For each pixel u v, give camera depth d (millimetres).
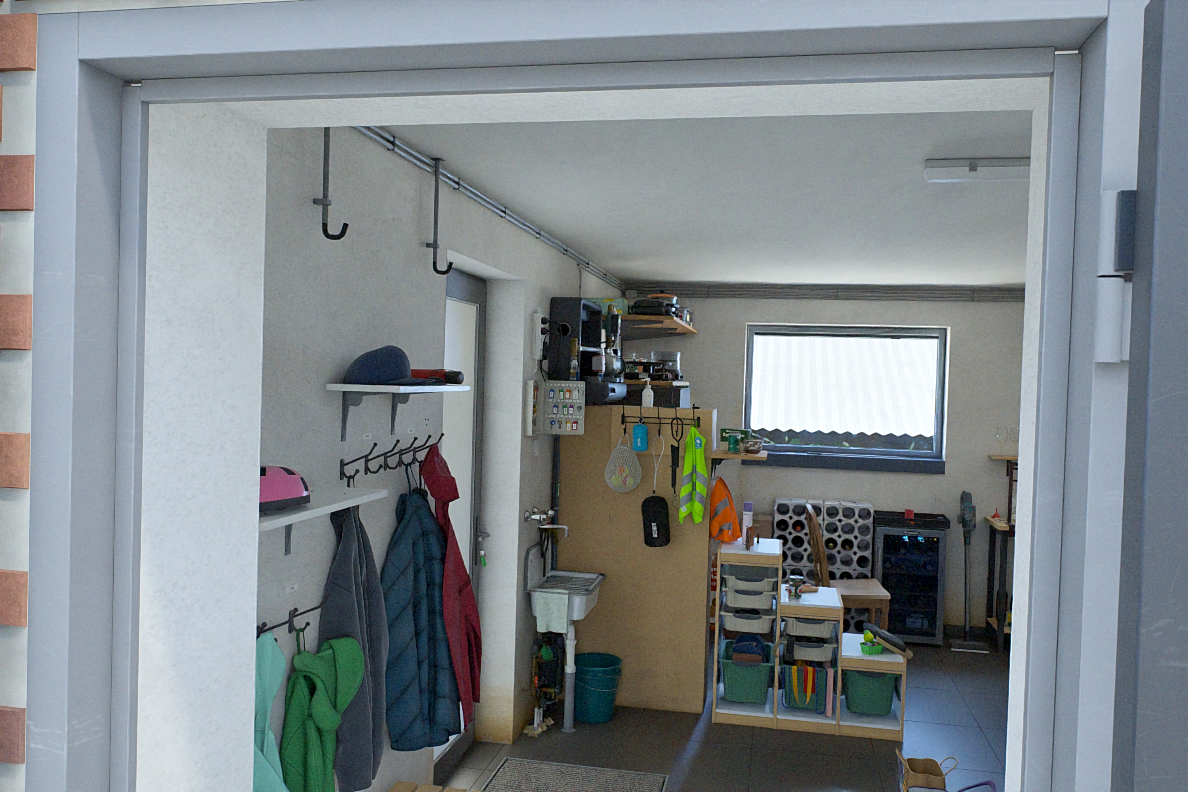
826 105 1025
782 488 7133
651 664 5137
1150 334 584
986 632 6797
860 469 7000
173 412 1030
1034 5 667
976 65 728
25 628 839
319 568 2585
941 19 680
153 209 986
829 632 4864
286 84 842
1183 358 578
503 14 744
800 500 6970
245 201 1152
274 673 2181
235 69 834
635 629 5151
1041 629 726
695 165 3246
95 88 841
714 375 7219
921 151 2960
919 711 5230
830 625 4858
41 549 835
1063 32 690
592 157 3174
